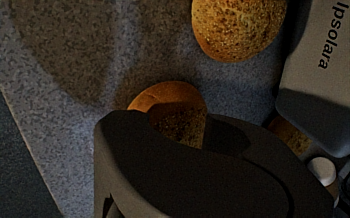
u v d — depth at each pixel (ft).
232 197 0.246
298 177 0.292
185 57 0.669
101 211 0.340
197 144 0.687
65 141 0.632
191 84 0.728
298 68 0.762
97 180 0.349
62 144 0.632
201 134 0.681
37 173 4.291
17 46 0.469
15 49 0.470
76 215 0.792
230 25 0.541
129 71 0.614
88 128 0.644
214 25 0.546
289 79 0.805
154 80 0.662
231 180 0.274
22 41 0.469
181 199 0.236
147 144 0.329
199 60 0.695
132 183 0.250
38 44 0.486
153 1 0.550
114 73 0.598
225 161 0.311
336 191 1.410
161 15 0.576
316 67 0.705
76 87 0.572
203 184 0.262
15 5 0.431
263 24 0.567
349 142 0.699
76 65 0.545
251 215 0.224
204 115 0.674
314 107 0.751
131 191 0.241
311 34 0.687
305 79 0.751
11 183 4.142
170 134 0.622
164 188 0.248
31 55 0.490
